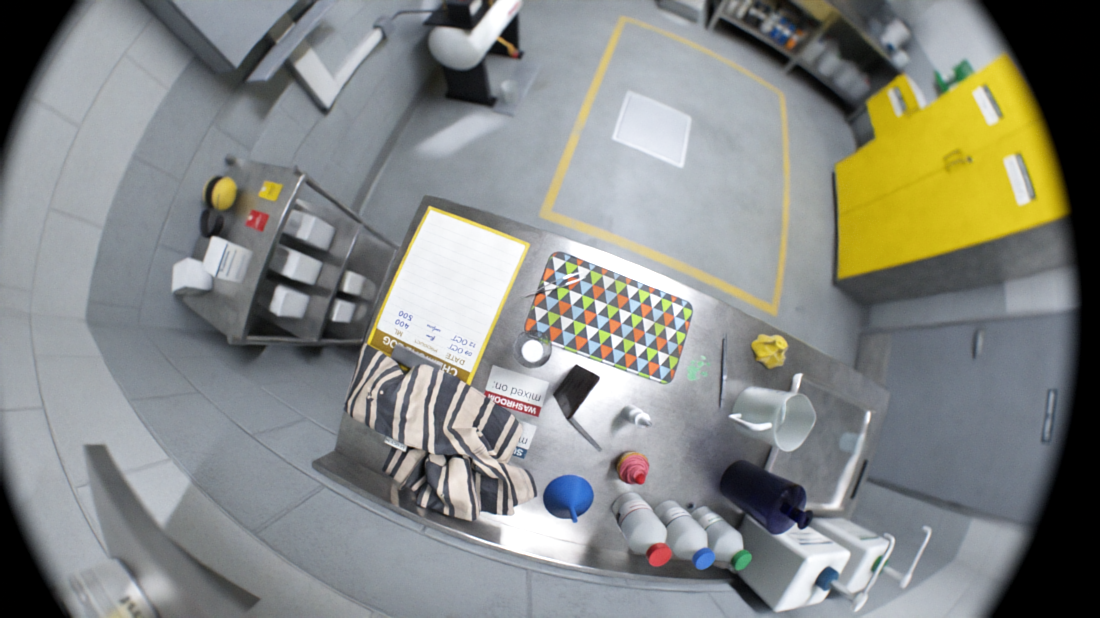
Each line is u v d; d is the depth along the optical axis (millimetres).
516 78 1604
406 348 565
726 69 1668
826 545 356
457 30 1027
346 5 716
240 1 303
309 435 586
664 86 1629
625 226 1532
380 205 1533
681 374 576
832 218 1569
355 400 496
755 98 1647
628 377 575
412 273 586
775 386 575
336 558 304
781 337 566
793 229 1551
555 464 560
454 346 574
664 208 1544
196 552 165
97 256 288
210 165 589
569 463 560
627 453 546
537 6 1698
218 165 620
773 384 575
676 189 1556
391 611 259
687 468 559
